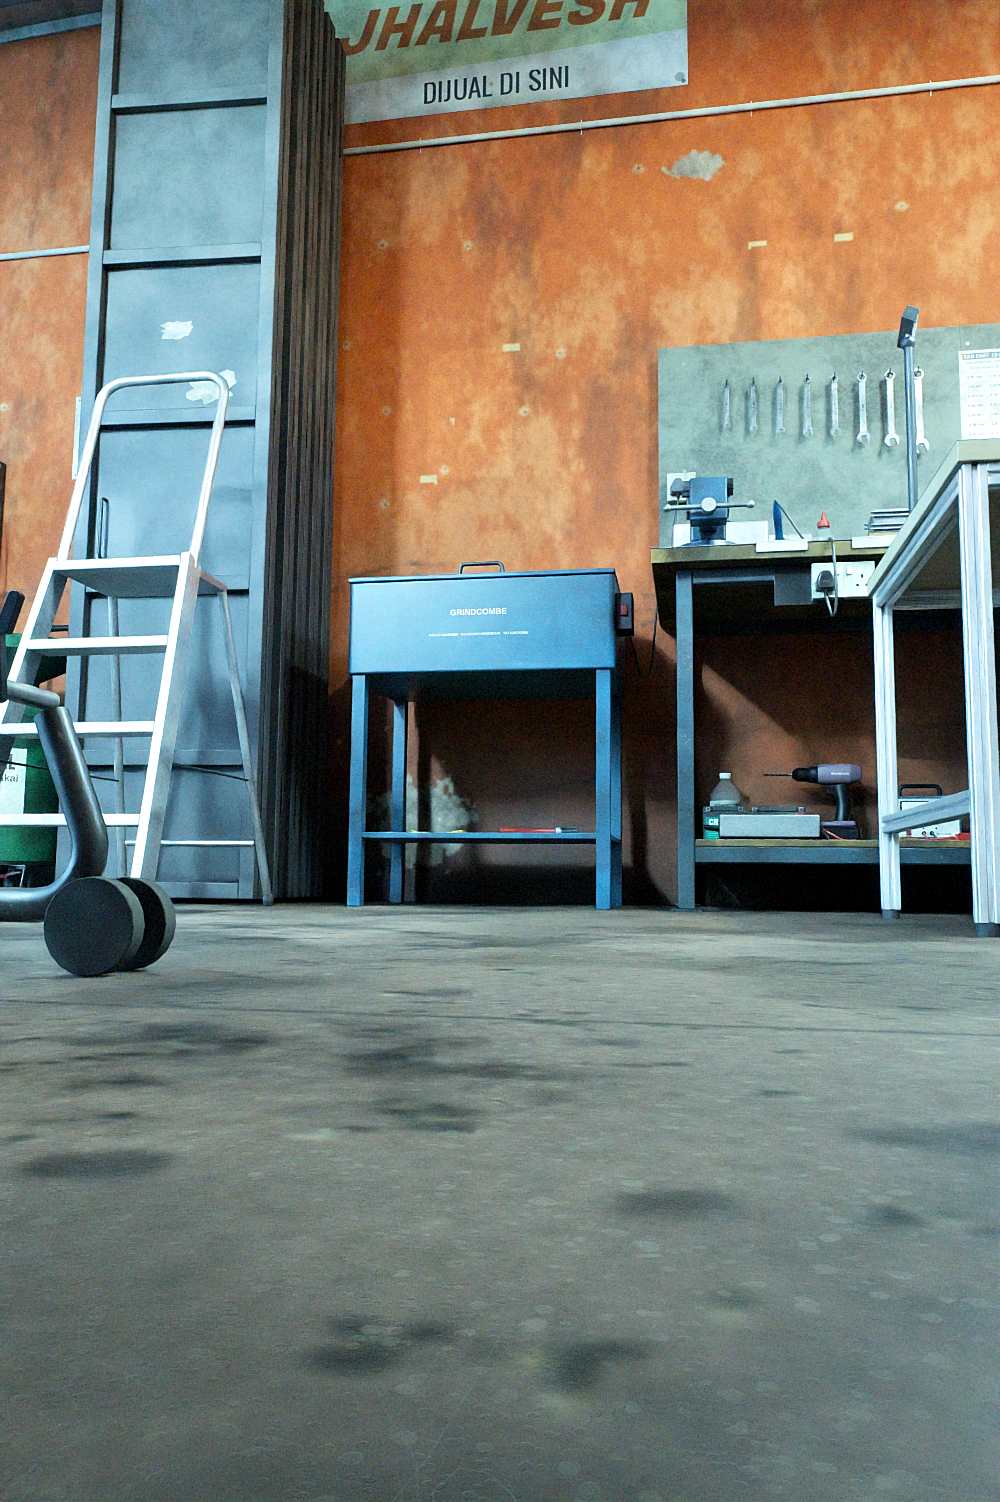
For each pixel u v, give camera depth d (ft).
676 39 11.801
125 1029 1.791
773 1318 0.637
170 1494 0.449
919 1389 0.550
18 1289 0.669
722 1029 1.870
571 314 11.680
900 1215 0.837
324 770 11.226
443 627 9.546
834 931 5.601
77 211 12.922
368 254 12.184
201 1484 0.457
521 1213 0.831
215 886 9.436
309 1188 0.892
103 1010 2.037
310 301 10.958
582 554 11.370
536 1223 0.808
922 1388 0.551
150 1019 1.918
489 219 11.970
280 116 10.182
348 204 12.296
